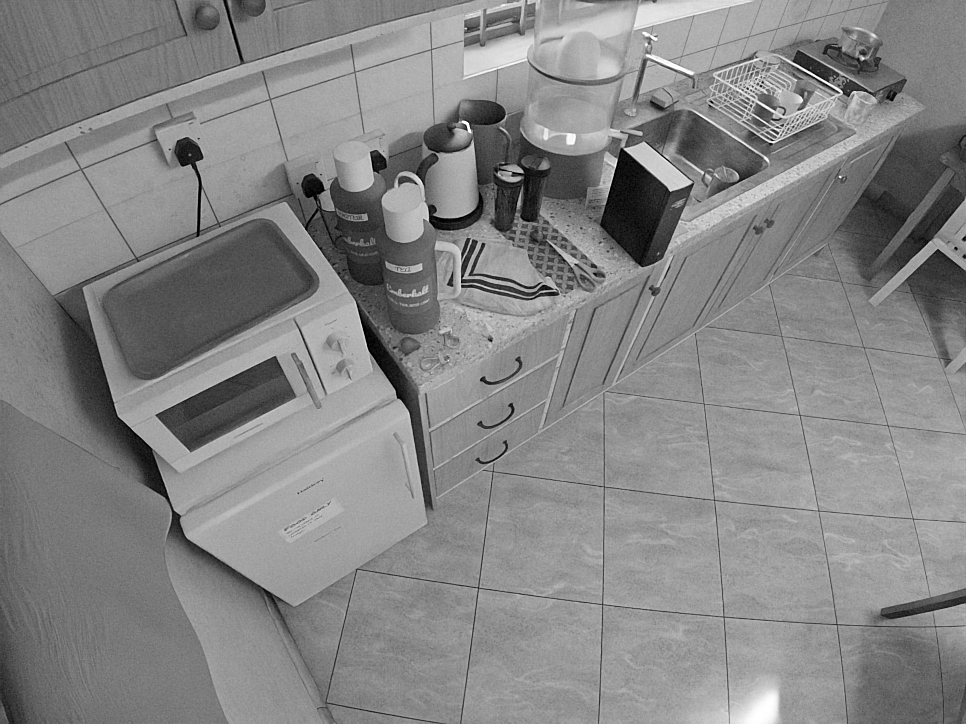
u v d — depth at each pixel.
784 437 2.046
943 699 1.470
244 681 1.019
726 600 1.695
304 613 1.650
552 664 1.584
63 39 0.576
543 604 1.687
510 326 1.199
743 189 1.502
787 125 1.687
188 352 0.895
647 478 1.942
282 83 1.083
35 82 0.592
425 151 1.247
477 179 1.350
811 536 1.818
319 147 1.246
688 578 1.737
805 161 1.608
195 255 1.017
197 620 0.970
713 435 2.048
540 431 1.927
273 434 1.097
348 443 1.095
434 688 1.539
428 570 1.740
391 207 0.928
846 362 2.262
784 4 1.882
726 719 1.488
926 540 1.799
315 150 1.245
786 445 2.026
